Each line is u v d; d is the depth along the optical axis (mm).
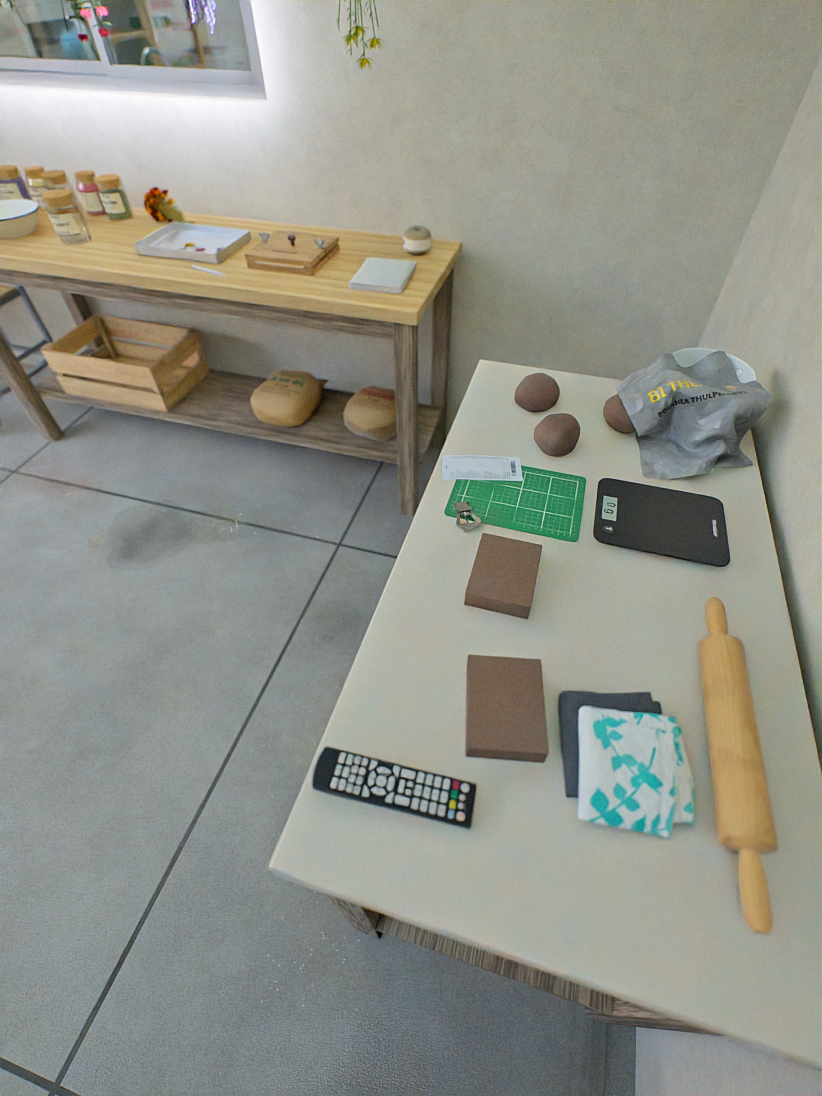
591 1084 1035
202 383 2295
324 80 1561
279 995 1123
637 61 1349
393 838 602
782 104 1332
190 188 1904
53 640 1700
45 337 2551
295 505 2110
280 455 2318
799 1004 508
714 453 1006
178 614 1766
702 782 643
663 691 721
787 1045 489
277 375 2091
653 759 628
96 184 1882
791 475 947
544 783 642
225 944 1181
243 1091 1029
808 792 635
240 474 2234
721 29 1270
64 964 1158
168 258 1674
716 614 757
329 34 1481
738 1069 726
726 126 1391
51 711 1542
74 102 1801
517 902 562
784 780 644
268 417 2033
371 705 708
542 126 1497
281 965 1157
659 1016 762
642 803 604
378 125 1605
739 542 901
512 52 1403
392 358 2180
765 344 1205
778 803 627
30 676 1616
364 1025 1092
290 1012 1106
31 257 1680
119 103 1764
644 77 1367
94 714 1536
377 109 1577
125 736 1493
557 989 961
